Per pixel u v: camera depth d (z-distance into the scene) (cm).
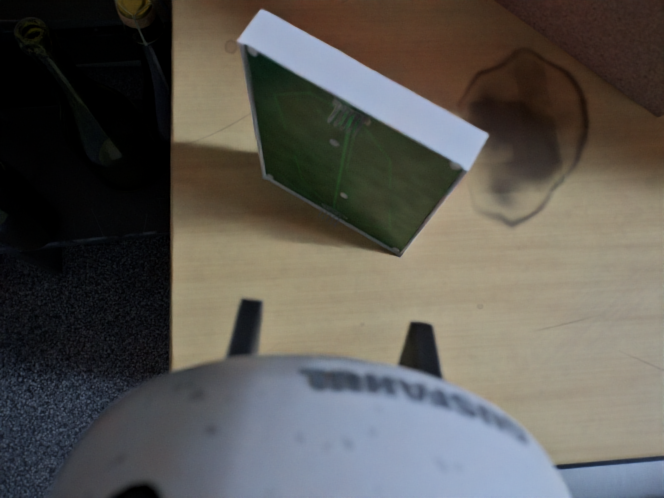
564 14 23.5
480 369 21.1
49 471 86.6
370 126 14.0
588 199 23.3
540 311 21.9
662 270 22.8
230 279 21.2
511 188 23.1
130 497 5.3
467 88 24.2
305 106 15.0
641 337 22.0
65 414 88.9
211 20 24.1
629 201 23.5
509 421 7.3
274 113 16.5
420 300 21.6
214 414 6.1
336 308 21.3
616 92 24.8
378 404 6.3
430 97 24.0
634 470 93.8
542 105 24.3
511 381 21.1
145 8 44.8
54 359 90.9
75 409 89.2
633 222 23.2
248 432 5.8
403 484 5.5
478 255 22.3
